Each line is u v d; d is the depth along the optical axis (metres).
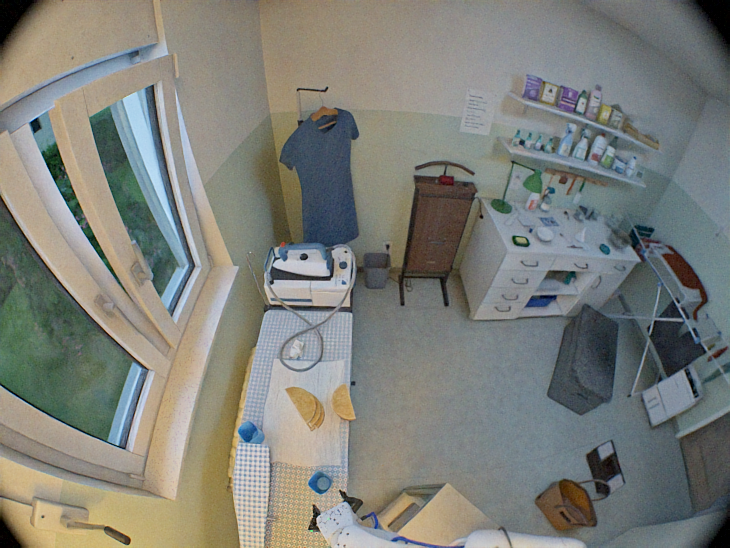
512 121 1.531
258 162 1.455
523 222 1.795
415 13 1.085
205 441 0.883
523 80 1.310
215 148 0.965
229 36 0.848
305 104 1.510
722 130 0.835
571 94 1.206
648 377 1.791
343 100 1.499
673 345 1.308
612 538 0.958
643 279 2.088
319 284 1.175
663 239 1.735
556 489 1.187
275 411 0.932
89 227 1.464
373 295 2.448
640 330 2.086
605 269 1.726
